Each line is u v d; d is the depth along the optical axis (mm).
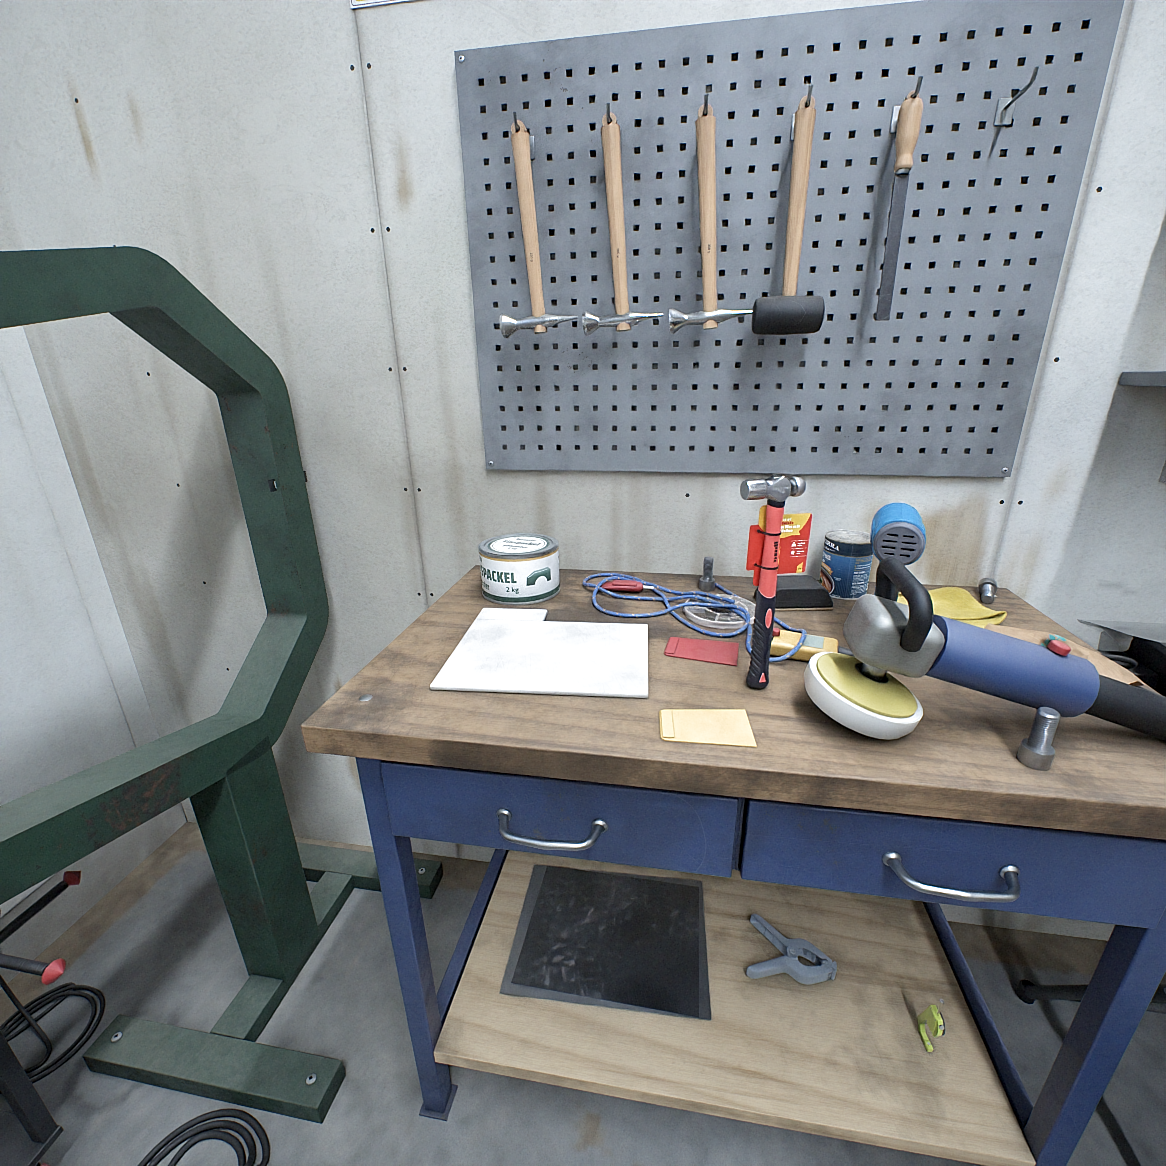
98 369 1254
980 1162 842
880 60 843
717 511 1136
